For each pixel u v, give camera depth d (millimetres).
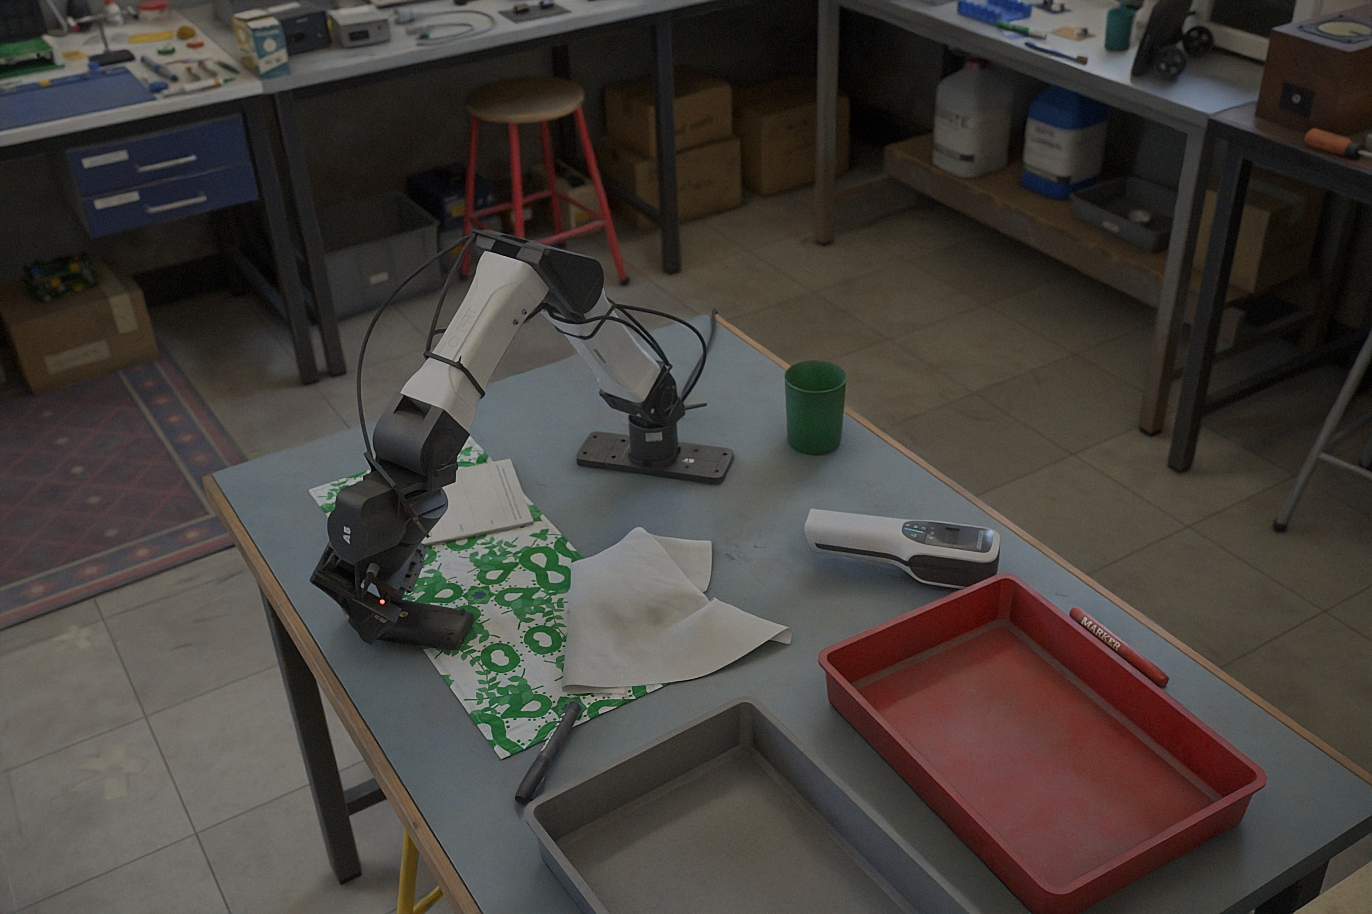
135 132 3062
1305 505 3001
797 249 4128
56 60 3229
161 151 3095
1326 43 2521
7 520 3107
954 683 1481
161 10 3508
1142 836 1305
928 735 1420
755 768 1390
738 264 4058
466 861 1309
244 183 3225
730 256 4104
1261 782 1279
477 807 1364
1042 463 3164
